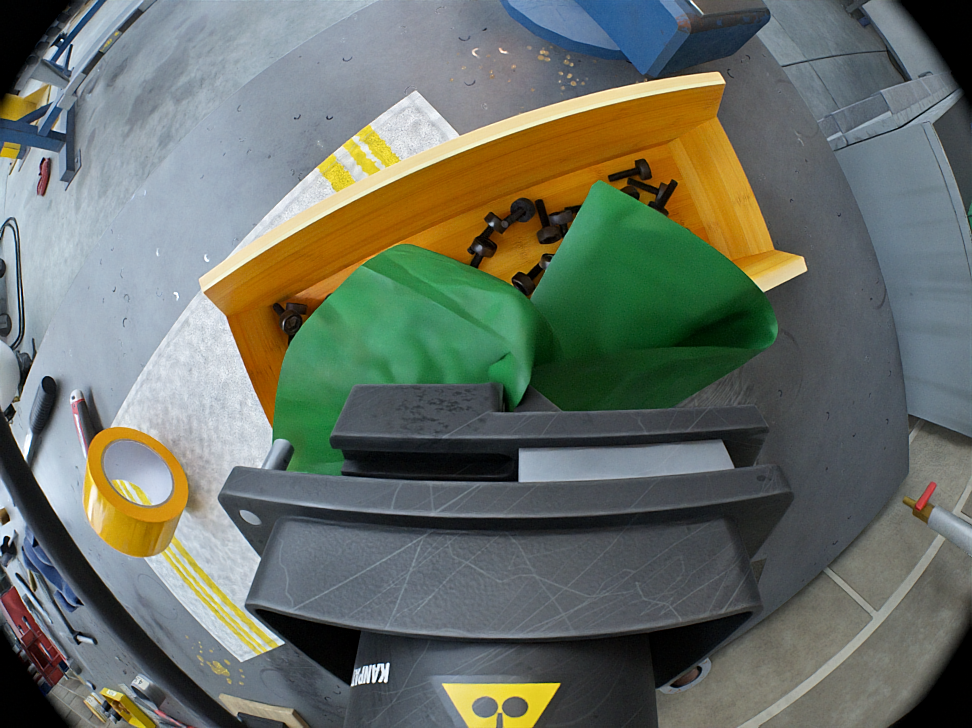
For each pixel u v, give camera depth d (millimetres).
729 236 273
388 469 82
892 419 326
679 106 192
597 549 58
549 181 288
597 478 68
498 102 291
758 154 291
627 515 59
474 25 279
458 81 288
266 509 64
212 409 323
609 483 64
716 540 56
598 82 286
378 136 291
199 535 343
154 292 312
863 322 311
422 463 83
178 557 349
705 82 162
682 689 329
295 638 63
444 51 283
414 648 50
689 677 332
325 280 299
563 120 173
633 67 283
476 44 282
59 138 908
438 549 59
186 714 423
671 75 283
